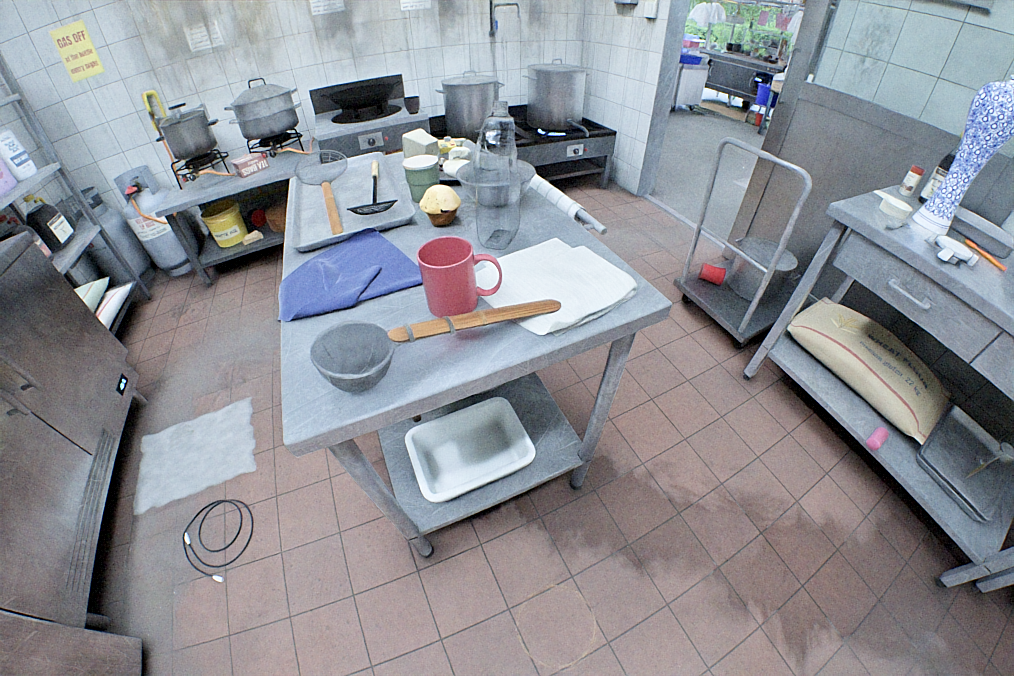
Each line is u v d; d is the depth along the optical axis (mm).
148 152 1810
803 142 1416
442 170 972
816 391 1136
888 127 1063
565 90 2215
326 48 1939
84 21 1233
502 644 831
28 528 596
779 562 924
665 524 1045
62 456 782
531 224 758
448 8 2064
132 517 1006
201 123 1624
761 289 1244
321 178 969
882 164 1141
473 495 925
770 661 740
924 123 943
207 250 1986
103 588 824
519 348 512
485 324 504
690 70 4438
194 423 1304
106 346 1116
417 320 557
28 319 778
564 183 2822
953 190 725
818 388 1144
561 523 1067
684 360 1518
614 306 571
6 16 1006
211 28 1583
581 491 1138
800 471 1127
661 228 2317
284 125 1789
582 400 1391
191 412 1342
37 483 669
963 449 889
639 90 2254
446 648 823
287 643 804
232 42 1682
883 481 1057
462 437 1040
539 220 770
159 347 1617
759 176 1679
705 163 3259
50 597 576
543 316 550
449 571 970
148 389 1421
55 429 788
